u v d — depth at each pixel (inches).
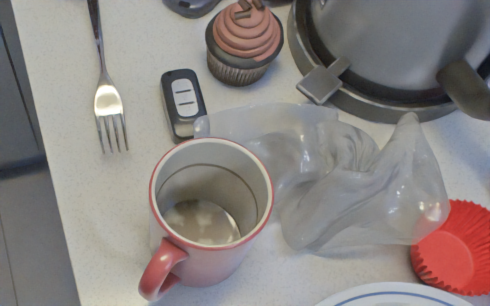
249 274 17.75
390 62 17.41
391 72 17.71
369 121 19.38
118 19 20.55
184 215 18.02
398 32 16.48
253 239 14.41
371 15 16.60
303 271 17.79
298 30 19.40
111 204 18.41
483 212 17.13
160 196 16.34
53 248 55.94
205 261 14.86
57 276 55.10
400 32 16.45
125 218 18.27
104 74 19.31
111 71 19.90
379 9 16.30
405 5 15.75
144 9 20.69
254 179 15.27
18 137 48.88
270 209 14.30
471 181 18.74
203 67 19.97
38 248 55.93
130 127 19.25
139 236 18.10
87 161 18.86
